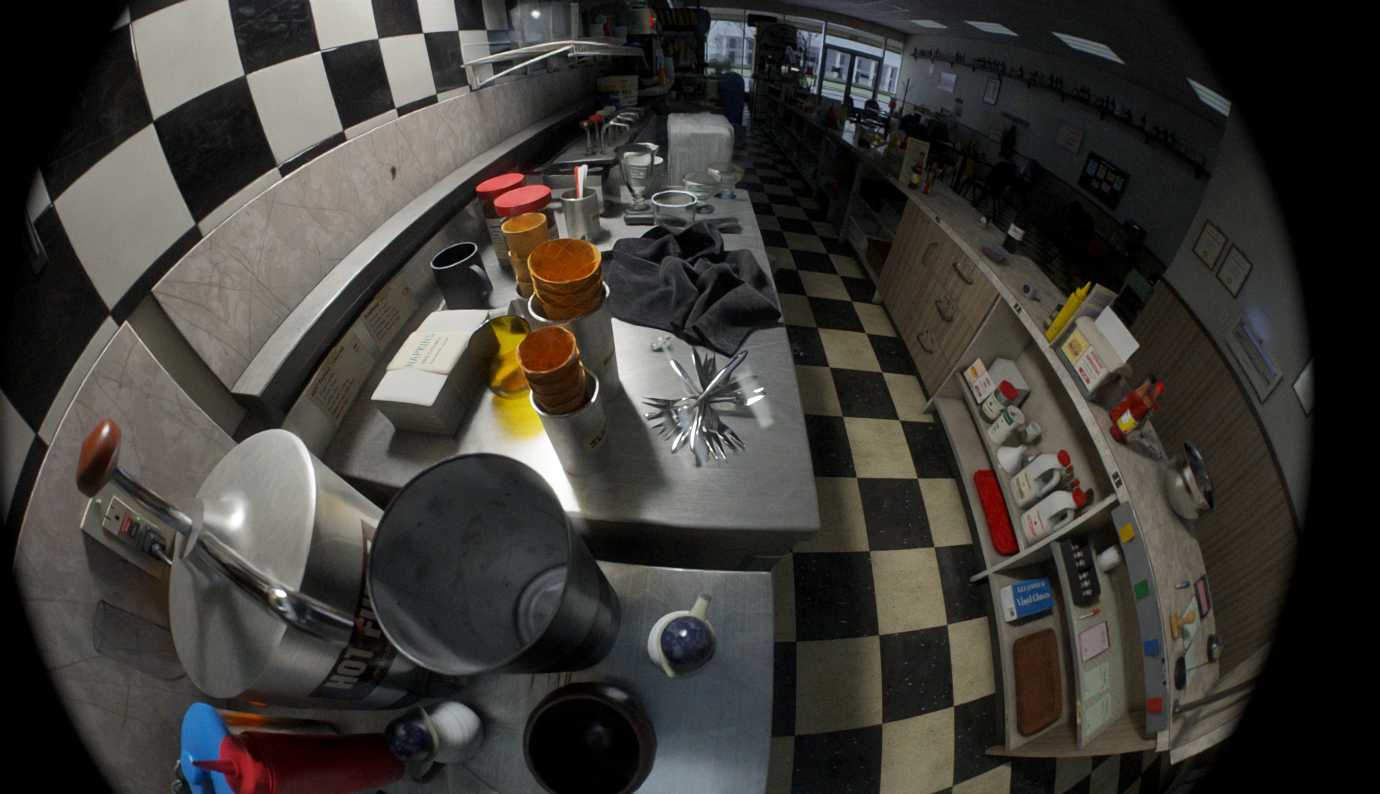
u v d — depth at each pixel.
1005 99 3.477
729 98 4.669
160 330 0.156
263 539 0.127
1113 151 1.700
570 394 0.285
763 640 0.277
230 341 0.252
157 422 0.157
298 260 0.336
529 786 0.199
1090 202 2.474
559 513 0.196
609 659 0.272
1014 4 1.315
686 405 0.427
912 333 1.584
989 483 1.116
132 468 0.122
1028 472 0.853
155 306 0.144
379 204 0.466
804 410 1.550
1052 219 3.370
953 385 1.343
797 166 3.503
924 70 5.557
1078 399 0.620
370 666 0.163
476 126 0.677
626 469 0.386
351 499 0.198
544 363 0.298
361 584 0.168
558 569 0.318
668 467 0.387
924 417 1.503
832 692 0.876
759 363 0.476
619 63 1.457
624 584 0.313
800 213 2.884
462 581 0.213
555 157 1.008
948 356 1.295
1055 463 0.744
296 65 0.209
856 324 1.915
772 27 3.958
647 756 0.166
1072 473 0.816
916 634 0.946
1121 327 0.478
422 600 0.163
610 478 0.380
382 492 0.417
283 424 0.325
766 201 3.036
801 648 0.976
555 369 0.254
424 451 0.404
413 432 0.422
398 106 0.433
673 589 0.309
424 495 0.168
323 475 0.176
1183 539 0.280
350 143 0.363
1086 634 0.469
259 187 0.242
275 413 0.318
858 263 2.335
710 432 0.405
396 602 0.138
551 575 0.315
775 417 0.422
